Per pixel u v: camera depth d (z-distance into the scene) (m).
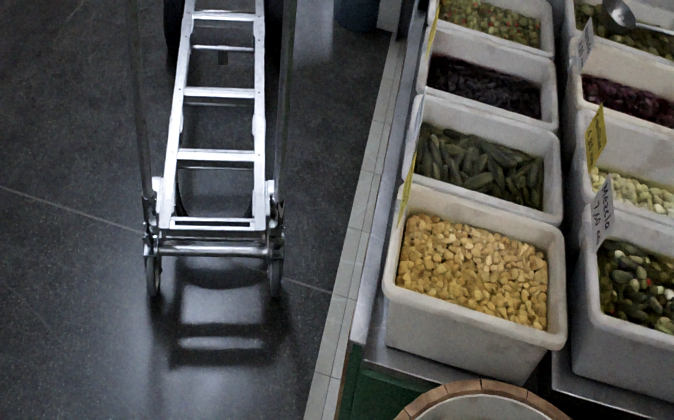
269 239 1.945
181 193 2.267
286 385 1.884
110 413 1.765
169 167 1.941
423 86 1.277
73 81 2.547
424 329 1.033
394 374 1.073
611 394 1.009
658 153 1.195
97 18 2.808
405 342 1.068
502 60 1.406
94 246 2.089
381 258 1.154
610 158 1.223
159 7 2.905
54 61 2.607
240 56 2.758
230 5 2.974
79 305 1.953
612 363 0.981
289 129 2.524
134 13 1.499
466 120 1.259
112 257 2.073
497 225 1.106
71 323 1.913
